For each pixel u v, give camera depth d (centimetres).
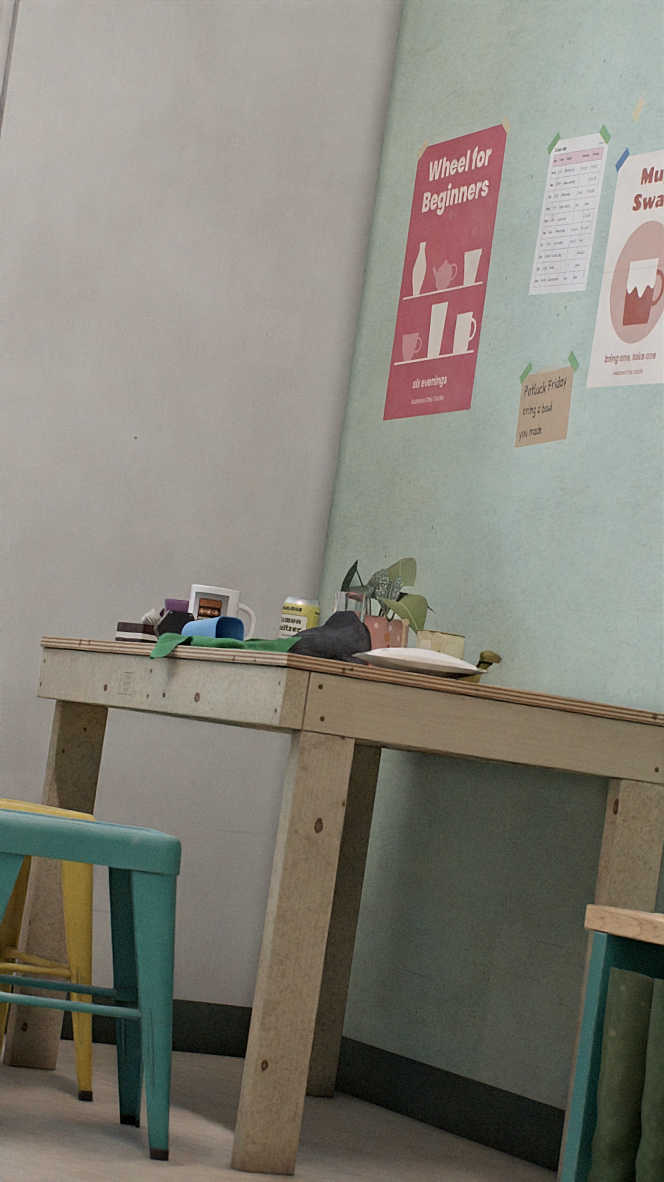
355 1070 600.7
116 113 630.3
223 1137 508.1
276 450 645.2
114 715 631.6
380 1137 539.7
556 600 556.9
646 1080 435.3
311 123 647.5
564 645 551.8
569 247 572.2
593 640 542.9
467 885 571.2
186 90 636.3
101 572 630.1
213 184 638.9
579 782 539.9
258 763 644.4
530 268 585.1
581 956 530.7
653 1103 432.8
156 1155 469.2
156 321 634.3
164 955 473.1
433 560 603.4
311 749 474.4
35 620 624.7
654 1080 433.3
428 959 580.8
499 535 580.3
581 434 557.7
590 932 497.8
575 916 534.5
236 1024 642.9
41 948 568.8
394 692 479.8
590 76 575.2
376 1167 498.5
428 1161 516.2
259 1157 471.7
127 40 631.1
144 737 634.3
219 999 641.5
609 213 560.7
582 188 571.1
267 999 471.9
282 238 645.2
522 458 576.6
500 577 577.4
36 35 623.4
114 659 538.5
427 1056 575.5
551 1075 533.9
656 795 498.5
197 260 637.7
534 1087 538.5
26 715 624.1
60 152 625.7
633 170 554.9
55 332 625.7
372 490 633.1
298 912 473.8
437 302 618.6
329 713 475.5
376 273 647.0
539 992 541.8
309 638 518.3
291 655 472.4
